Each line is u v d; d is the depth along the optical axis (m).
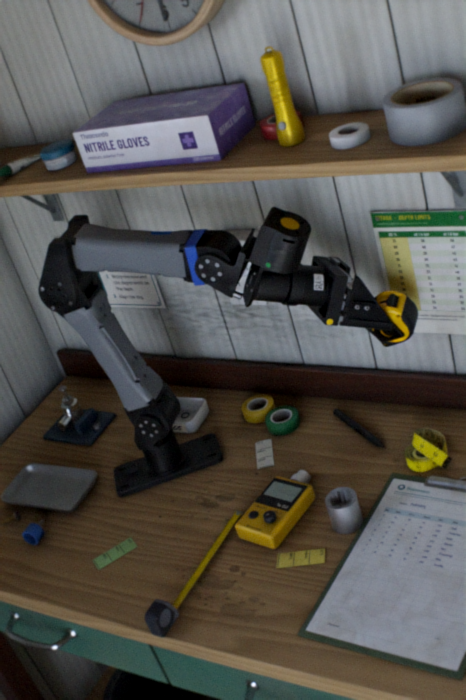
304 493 1.351
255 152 1.220
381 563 1.225
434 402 1.467
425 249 1.323
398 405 1.506
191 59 1.324
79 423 1.680
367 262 1.393
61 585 1.374
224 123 1.237
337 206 1.358
